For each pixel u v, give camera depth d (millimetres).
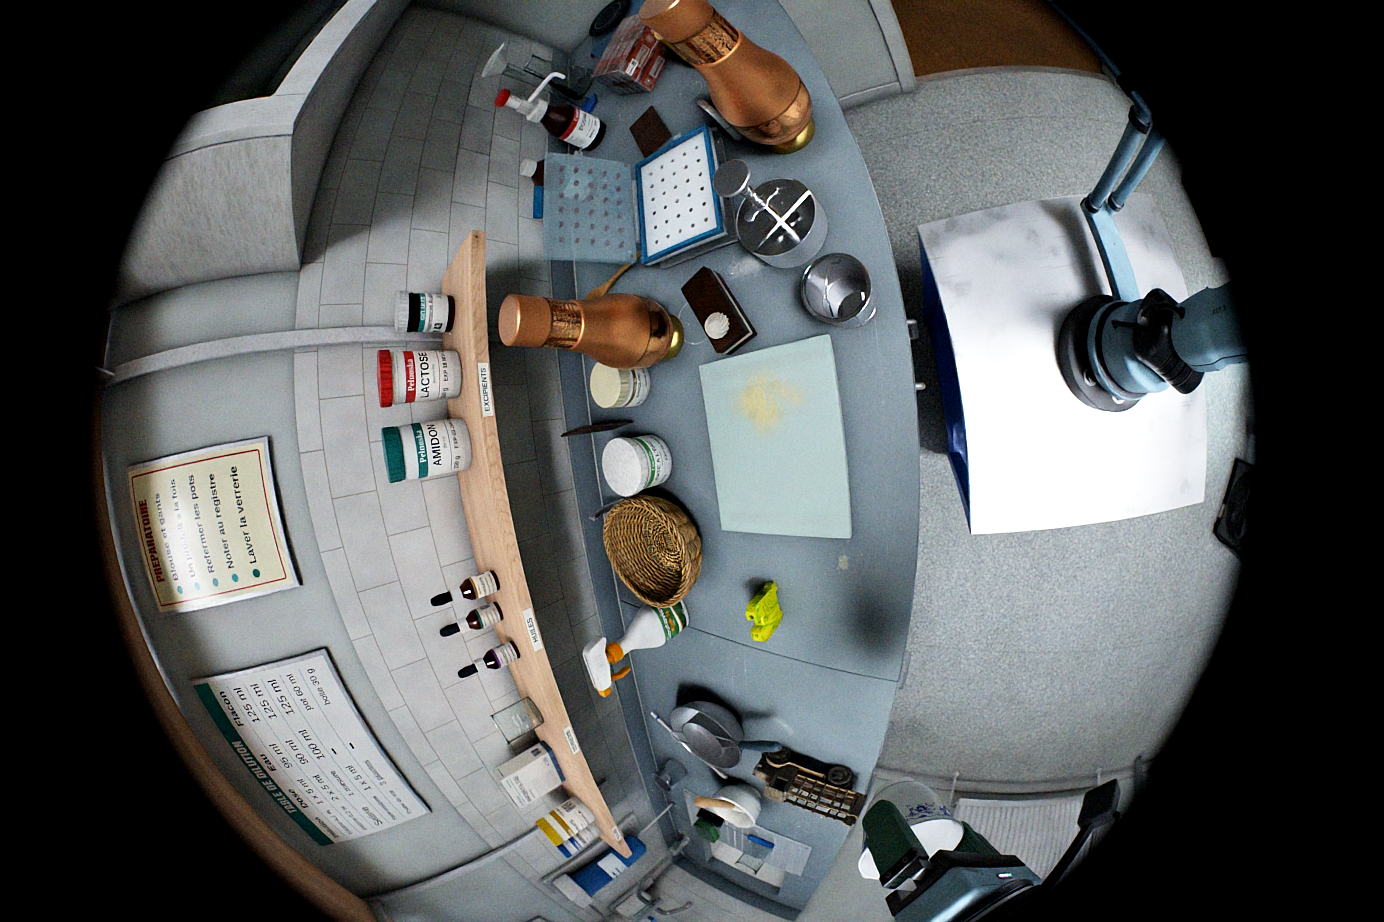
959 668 954
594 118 556
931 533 1037
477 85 472
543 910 419
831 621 442
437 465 405
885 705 388
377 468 428
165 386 136
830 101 311
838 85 793
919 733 1047
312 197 278
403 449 367
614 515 597
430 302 405
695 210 439
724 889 690
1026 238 287
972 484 409
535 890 440
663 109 485
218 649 169
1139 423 205
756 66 229
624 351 455
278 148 110
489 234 562
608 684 479
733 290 474
